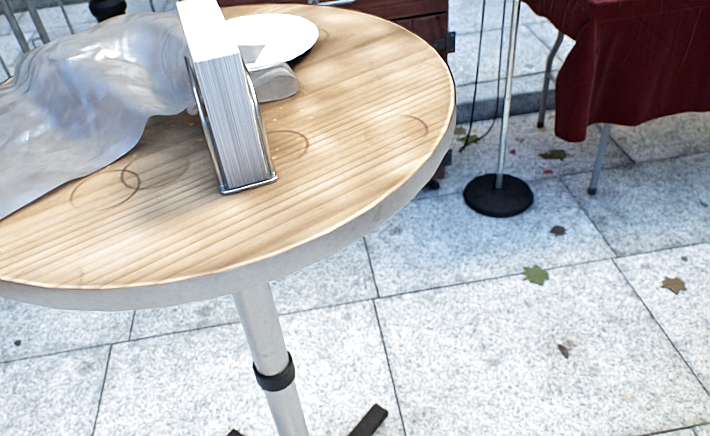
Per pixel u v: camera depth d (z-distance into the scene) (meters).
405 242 2.030
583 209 2.066
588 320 1.699
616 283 1.793
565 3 1.727
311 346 1.732
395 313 1.793
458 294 1.825
